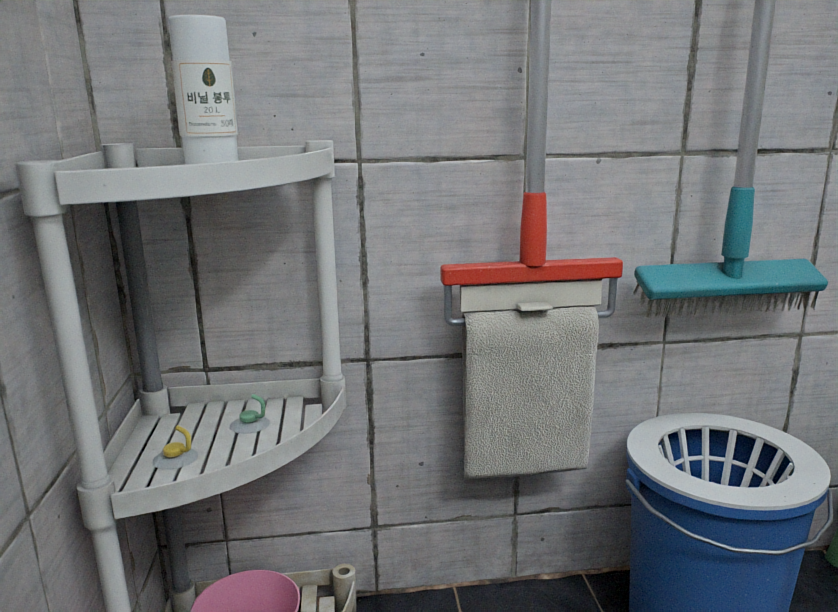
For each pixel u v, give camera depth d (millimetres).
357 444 942
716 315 957
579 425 893
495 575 1039
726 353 978
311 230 846
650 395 981
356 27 784
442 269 823
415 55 801
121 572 668
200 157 682
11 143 578
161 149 776
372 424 937
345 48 789
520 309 834
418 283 885
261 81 787
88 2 740
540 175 802
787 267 890
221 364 882
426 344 911
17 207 583
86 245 737
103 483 634
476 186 857
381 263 870
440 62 807
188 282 844
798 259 906
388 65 800
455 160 845
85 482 628
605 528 1040
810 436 1041
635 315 941
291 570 988
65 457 655
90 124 767
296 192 830
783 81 870
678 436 980
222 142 685
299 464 939
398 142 828
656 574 865
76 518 673
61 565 633
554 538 1033
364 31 786
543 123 785
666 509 824
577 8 810
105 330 782
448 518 998
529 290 849
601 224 894
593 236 898
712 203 906
